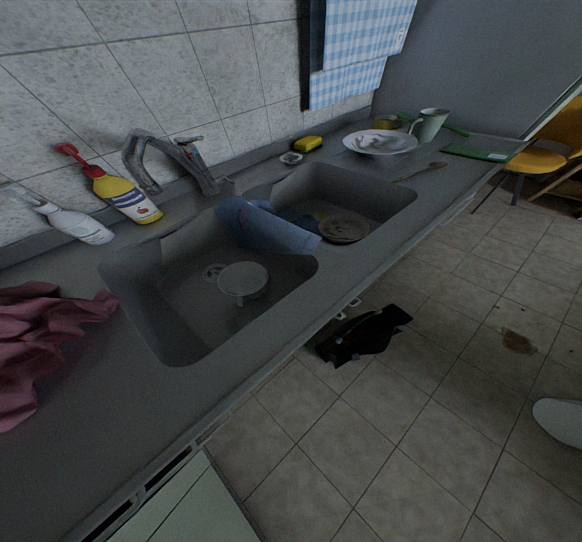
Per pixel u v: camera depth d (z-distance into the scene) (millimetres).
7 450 223
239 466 791
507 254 1338
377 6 446
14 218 367
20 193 309
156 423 230
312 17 415
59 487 202
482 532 657
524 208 1607
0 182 327
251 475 773
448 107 653
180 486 591
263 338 282
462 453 772
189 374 259
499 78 544
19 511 194
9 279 385
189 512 549
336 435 829
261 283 507
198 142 477
